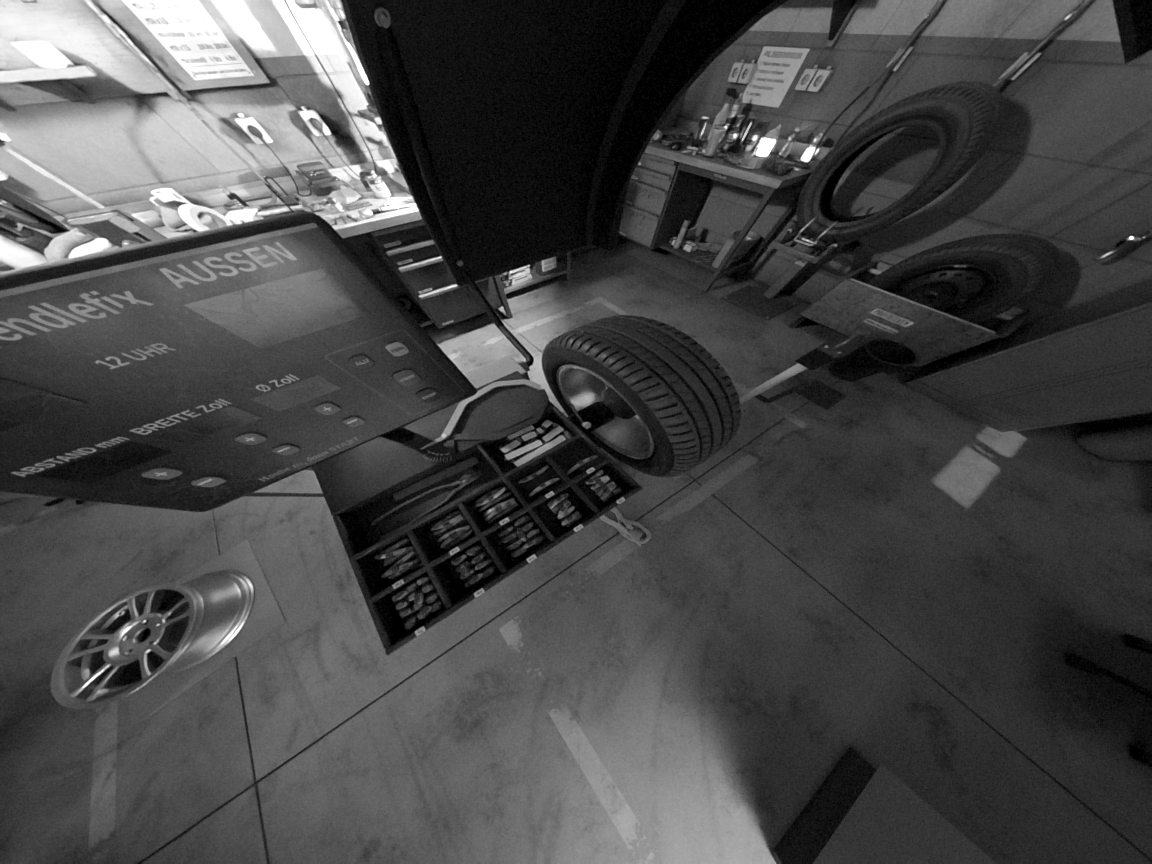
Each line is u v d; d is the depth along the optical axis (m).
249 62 0.935
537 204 0.610
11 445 0.200
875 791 0.740
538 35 0.332
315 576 1.118
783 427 1.478
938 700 0.899
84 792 0.816
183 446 0.258
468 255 0.636
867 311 1.536
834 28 1.207
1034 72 1.008
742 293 2.134
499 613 1.042
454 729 0.877
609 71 0.418
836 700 0.902
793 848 0.729
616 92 0.459
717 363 0.462
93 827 0.780
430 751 0.852
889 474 1.325
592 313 2.038
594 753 0.845
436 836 0.765
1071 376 1.153
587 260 2.456
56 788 0.820
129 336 0.192
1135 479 1.297
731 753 0.842
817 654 0.966
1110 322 1.007
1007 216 1.238
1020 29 0.979
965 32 1.049
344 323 0.255
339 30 0.871
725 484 1.308
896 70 1.196
